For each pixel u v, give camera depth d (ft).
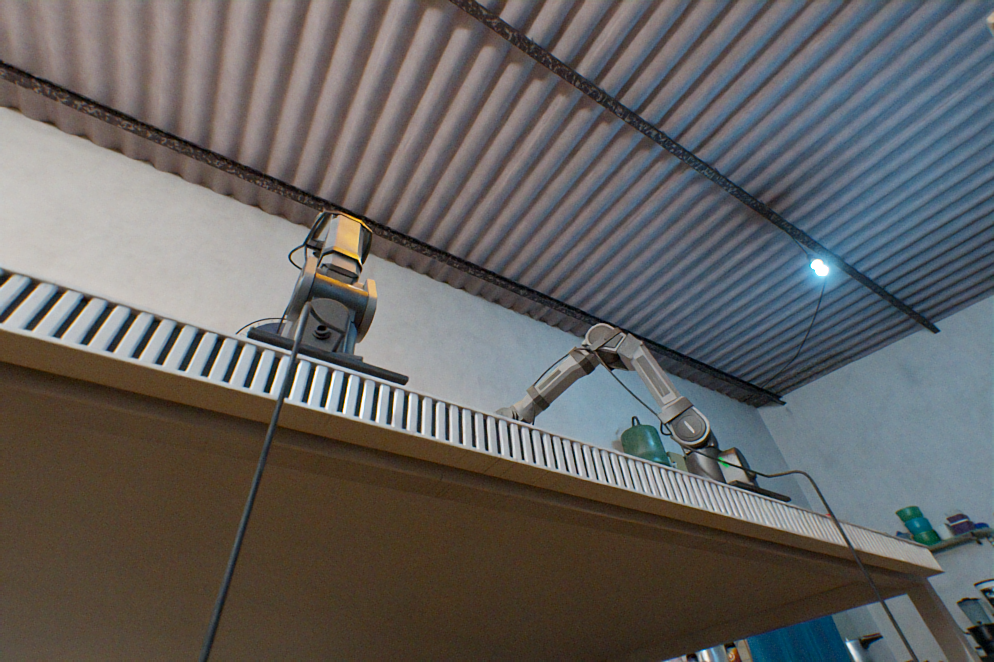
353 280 1.899
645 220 12.182
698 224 12.308
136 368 0.911
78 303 0.925
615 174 11.098
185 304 8.855
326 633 2.803
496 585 2.386
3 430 1.154
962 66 9.243
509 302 14.368
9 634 2.328
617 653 4.076
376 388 1.206
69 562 1.758
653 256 13.033
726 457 2.408
